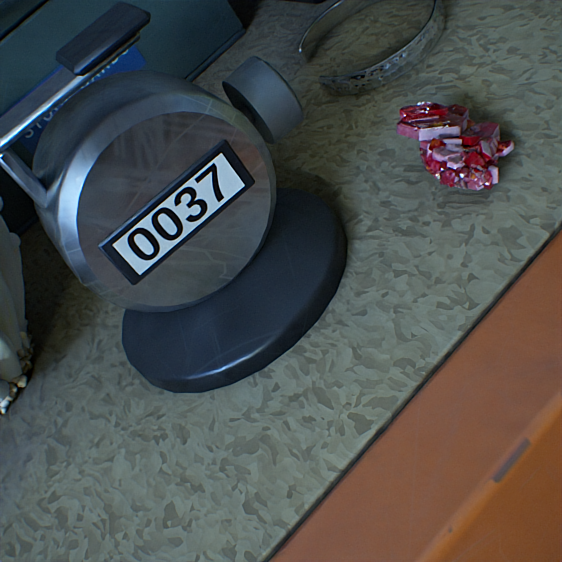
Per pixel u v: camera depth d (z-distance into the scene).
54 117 0.206
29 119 0.186
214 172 0.200
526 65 0.240
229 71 0.341
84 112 0.195
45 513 0.215
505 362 0.172
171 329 0.222
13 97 0.315
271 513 0.178
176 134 0.193
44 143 0.204
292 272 0.215
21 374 0.259
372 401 0.184
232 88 0.212
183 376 0.214
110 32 0.187
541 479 0.164
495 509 0.158
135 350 0.230
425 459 0.166
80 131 0.190
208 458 0.198
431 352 0.185
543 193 0.201
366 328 0.201
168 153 0.194
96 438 0.225
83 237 0.192
